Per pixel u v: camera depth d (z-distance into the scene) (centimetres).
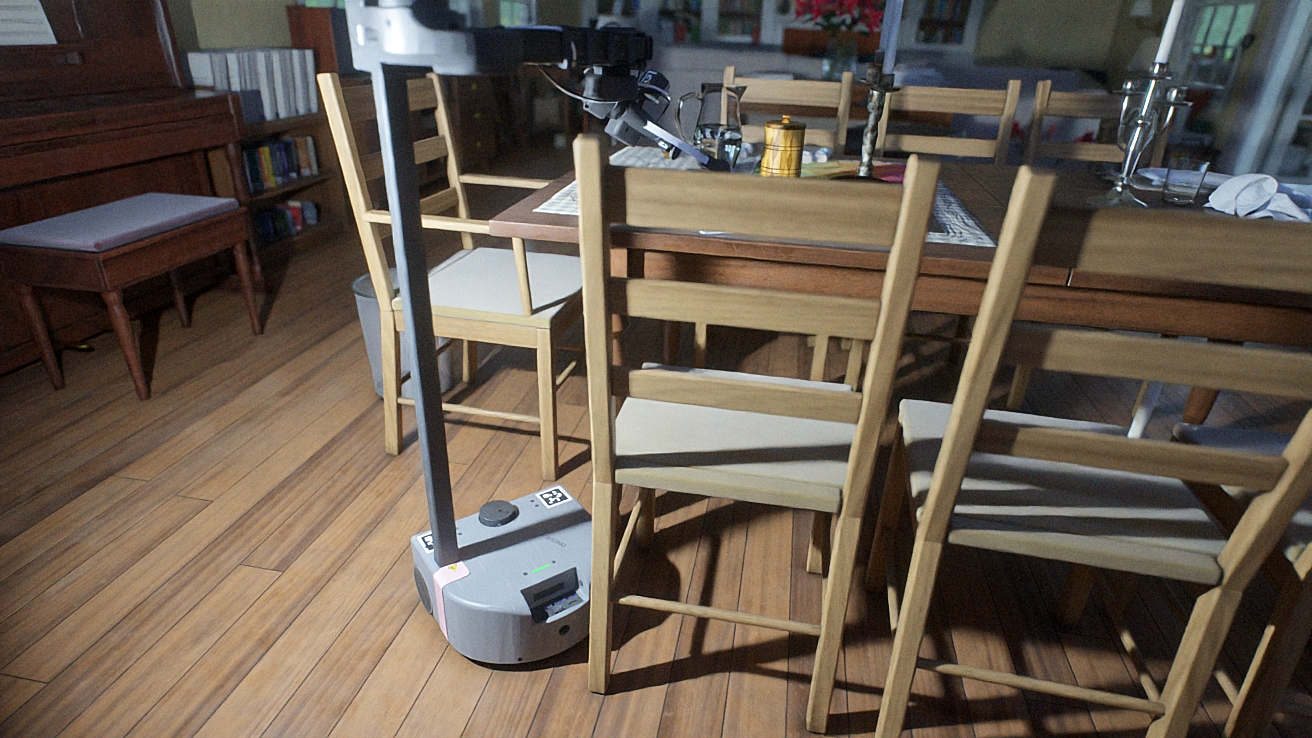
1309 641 148.1
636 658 138.3
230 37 347.1
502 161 604.9
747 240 125.7
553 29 105.5
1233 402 246.4
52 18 228.4
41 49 220.7
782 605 152.4
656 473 113.4
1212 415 237.2
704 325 234.5
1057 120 476.5
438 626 143.8
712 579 158.8
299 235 355.3
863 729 126.1
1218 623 100.1
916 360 268.5
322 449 200.0
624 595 124.2
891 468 143.1
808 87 240.4
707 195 87.6
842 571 113.2
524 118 668.5
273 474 188.5
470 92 493.5
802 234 88.1
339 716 124.7
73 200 241.7
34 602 145.7
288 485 184.4
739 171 184.3
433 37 87.4
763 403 102.8
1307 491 87.9
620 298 97.8
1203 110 606.5
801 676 135.9
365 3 92.4
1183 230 76.1
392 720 124.4
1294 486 88.0
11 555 157.7
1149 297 127.4
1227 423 232.6
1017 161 491.1
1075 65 821.2
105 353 249.5
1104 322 130.6
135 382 218.0
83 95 239.0
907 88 236.3
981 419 92.6
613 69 119.8
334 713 125.2
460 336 178.1
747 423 128.6
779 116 507.4
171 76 274.2
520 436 209.9
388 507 177.7
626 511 179.6
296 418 214.6
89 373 235.7
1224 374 83.5
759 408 103.4
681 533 172.7
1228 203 159.5
